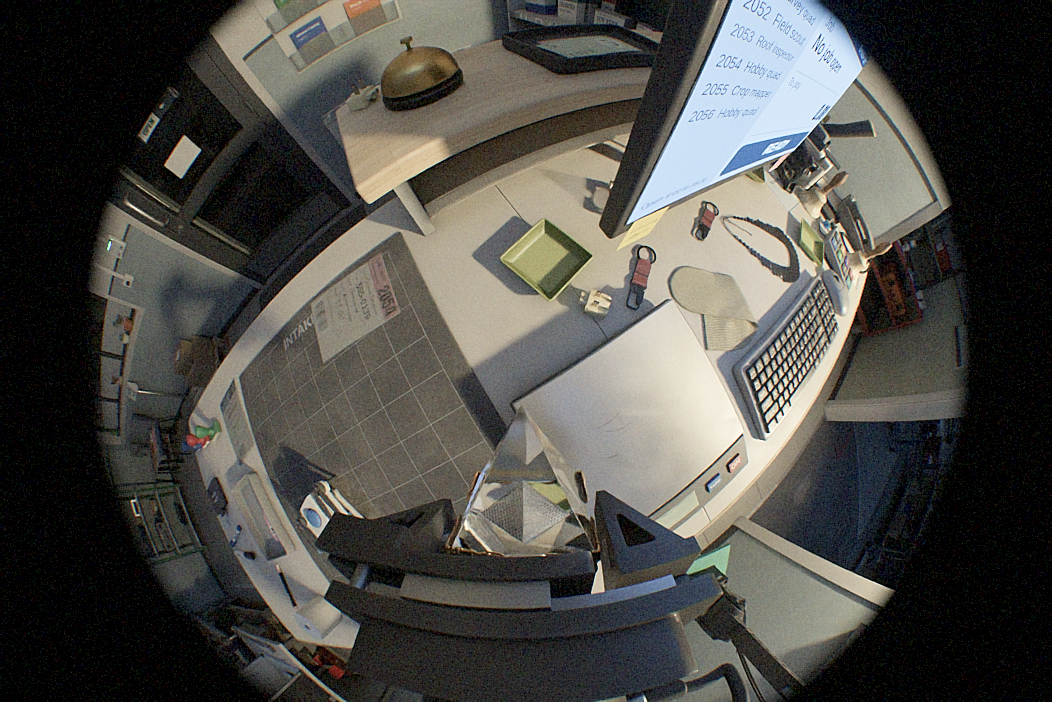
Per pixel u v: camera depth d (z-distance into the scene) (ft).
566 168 1.216
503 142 1.075
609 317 1.068
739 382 0.974
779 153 0.704
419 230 1.169
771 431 0.904
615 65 0.592
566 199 1.177
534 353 1.050
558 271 1.090
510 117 0.584
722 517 3.429
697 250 1.118
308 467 0.958
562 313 1.076
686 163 0.469
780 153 0.711
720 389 0.872
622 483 0.827
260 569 0.790
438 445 0.980
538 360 1.045
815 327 0.954
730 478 0.866
